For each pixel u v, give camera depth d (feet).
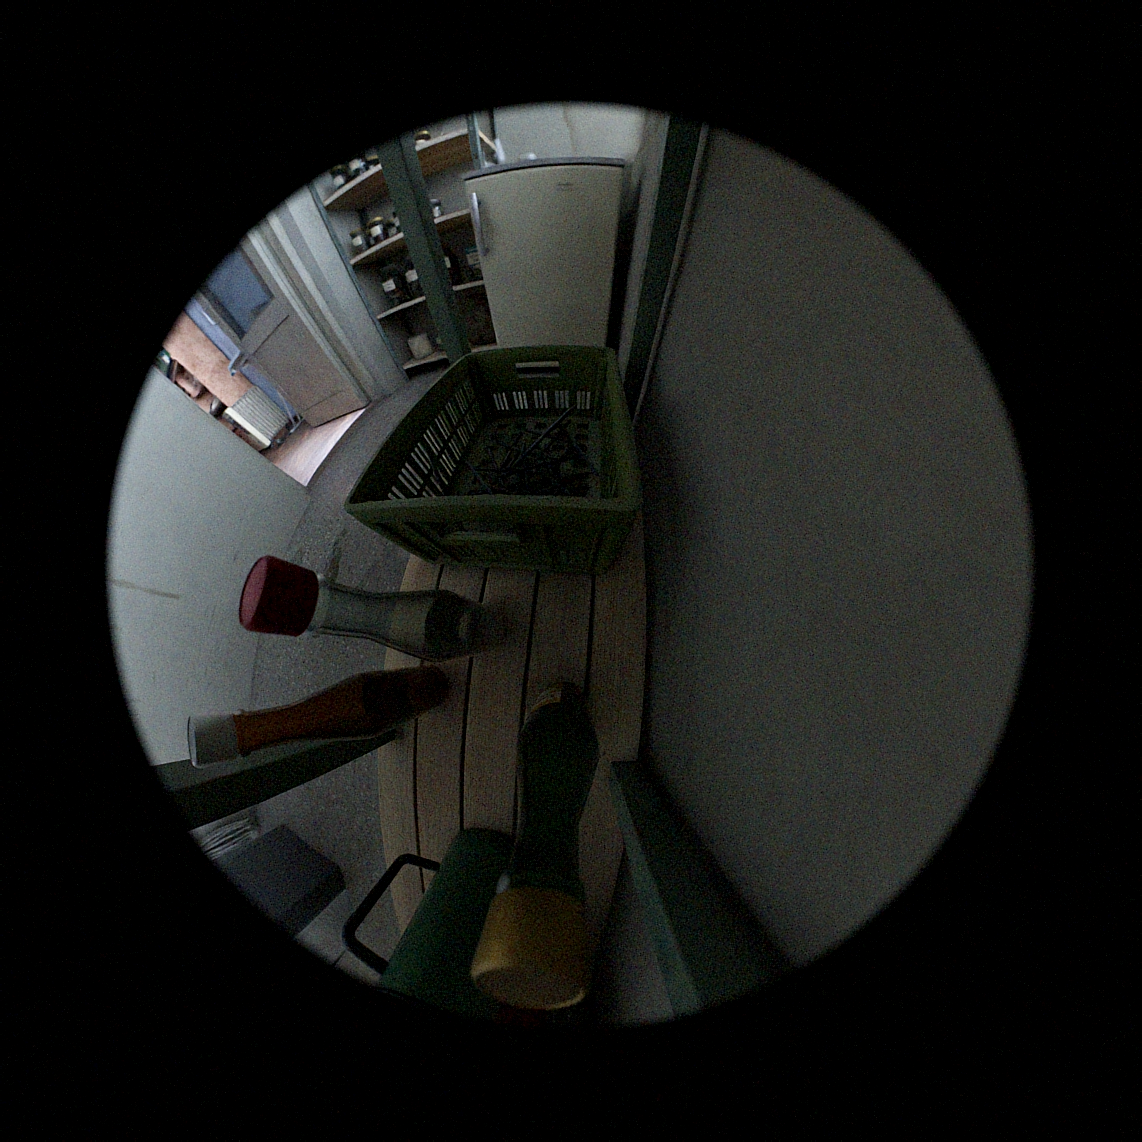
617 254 1.503
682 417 0.697
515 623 0.891
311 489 1.970
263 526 1.235
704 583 0.572
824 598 0.203
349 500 0.469
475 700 0.767
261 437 2.415
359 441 2.293
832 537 0.193
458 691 0.777
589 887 0.408
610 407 0.813
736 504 0.435
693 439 0.631
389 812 0.502
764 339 0.231
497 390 1.134
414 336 2.406
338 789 0.763
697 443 0.606
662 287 0.508
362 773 0.878
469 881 0.274
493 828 0.541
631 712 0.759
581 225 0.736
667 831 0.300
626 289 1.482
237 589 0.922
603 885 0.412
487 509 0.463
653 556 1.044
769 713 0.258
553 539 0.654
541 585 0.952
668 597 0.823
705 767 0.371
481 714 0.747
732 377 0.371
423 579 0.955
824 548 0.208
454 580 0.955
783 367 0.216
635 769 0.615
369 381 2.400
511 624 0.889
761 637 0.328
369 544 1.602
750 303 0.217
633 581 0.960
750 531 0.388
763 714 0.271
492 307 1.638
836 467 0.173
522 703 0.792
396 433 0.602
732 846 0.179
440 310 0.607
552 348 0.875
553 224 0.728
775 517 0.313
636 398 1.166
